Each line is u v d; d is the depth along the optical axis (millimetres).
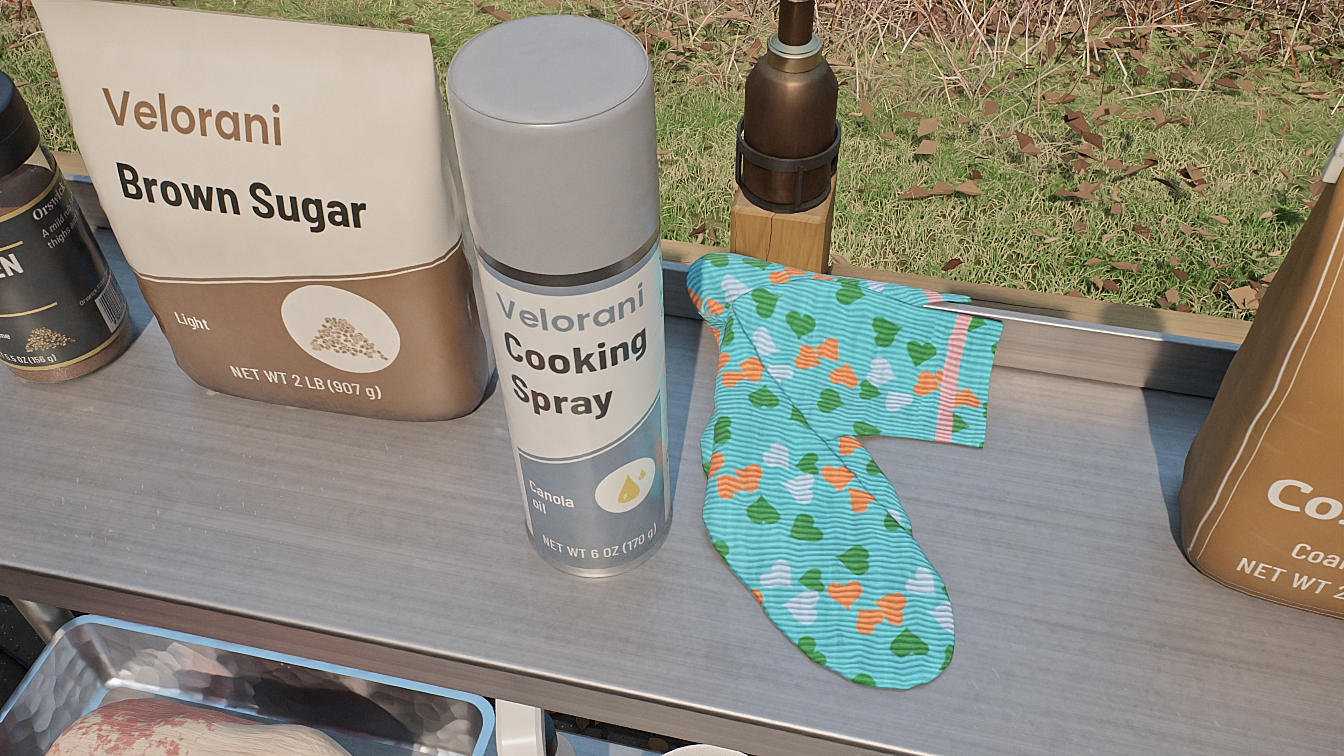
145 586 431
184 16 385
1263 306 379
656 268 345
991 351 486
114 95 401
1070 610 417
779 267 497
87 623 849
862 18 4965
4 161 431
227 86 392
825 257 1146
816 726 388
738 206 1076
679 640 411
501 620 418
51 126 3652
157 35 391
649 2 4868
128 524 450
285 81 388
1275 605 418
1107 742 383
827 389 482
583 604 422
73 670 853
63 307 476
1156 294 3107
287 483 463
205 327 459
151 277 447
